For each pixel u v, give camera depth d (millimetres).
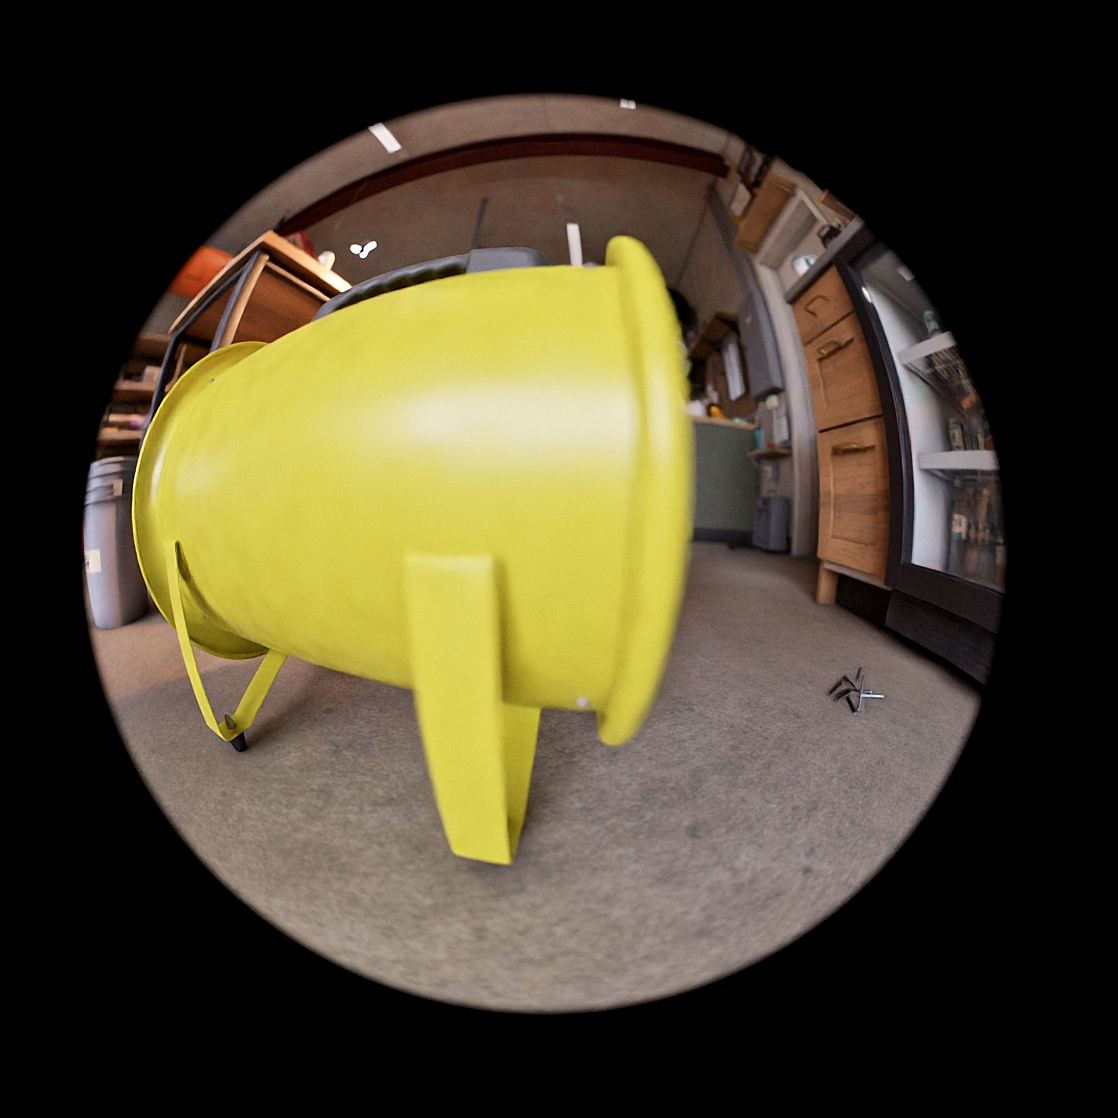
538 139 1123
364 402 121
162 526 158
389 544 128
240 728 202
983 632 136
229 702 264
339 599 144
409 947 73
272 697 311
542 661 146
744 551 1907
